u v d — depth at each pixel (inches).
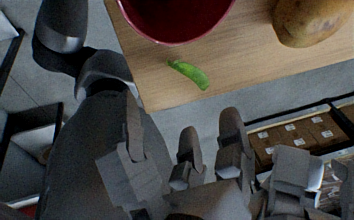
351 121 81.28
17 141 54.26
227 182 6.06
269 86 72.41
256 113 82.87
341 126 82.17
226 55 12.05
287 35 9.59
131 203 5.44
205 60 11.95
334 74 76.23
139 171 5.28
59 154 11.45
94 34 45.22
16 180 51.91
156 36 6.21
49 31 16.40
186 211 5.31
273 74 14.20
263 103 79.00
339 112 82.17
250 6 10.19
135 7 6.72
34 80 49.80
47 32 16.44
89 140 11.95
